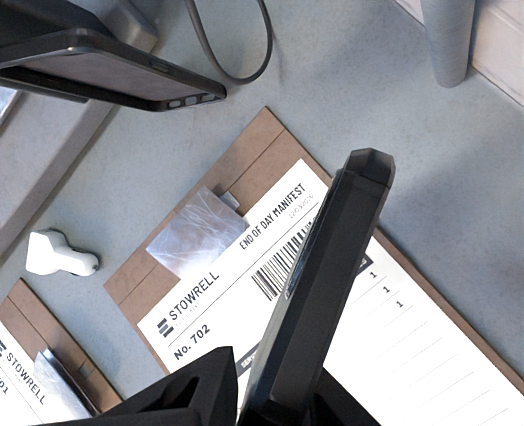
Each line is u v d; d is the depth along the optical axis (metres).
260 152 0.351
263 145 0.350
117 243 0.417
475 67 0.292
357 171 0.101
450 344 0.307
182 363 0.394
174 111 0.382
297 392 0.090
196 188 0.376
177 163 0.385
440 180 0.305
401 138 0.312
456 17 0.168
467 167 0.298
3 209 0.417
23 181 0.406
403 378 0.321
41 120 0.392
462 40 0.203
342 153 0.329
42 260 0.428
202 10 0.365
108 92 0.337
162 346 0.401
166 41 0.380
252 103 0.354
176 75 0.289
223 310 0.374
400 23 0.308
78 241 0.434
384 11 0.311
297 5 0.334
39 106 0.392
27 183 0.404
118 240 0.416
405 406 0.322
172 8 0.375
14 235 0.445
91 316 0.435
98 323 0.432
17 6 0.275
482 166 0.295
